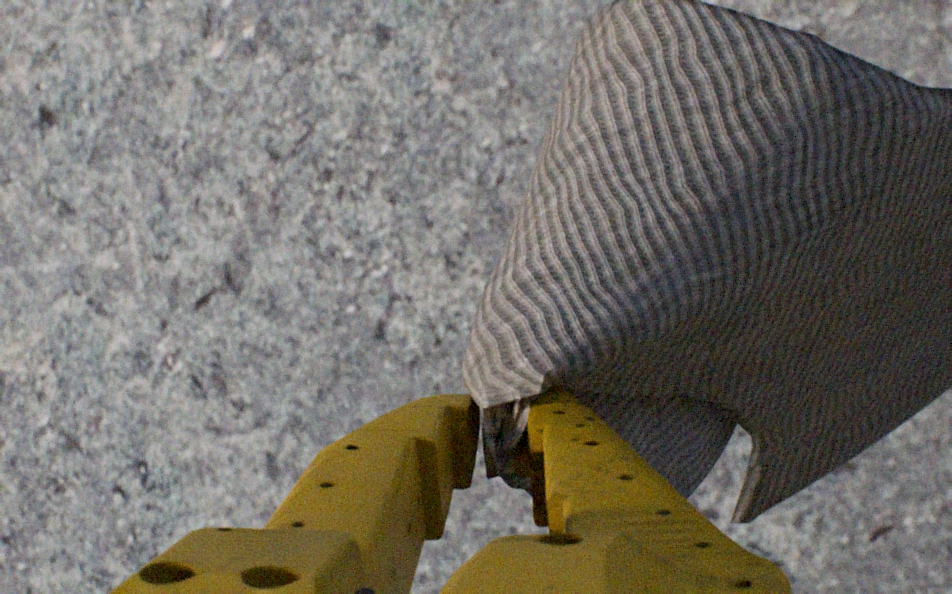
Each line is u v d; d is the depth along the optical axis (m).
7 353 0.604
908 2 0.434
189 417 0.565
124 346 0.576
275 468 0.550
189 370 0.563
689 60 0.300
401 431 0.289
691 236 0.298
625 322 0.295
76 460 0.593
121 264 0.573
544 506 0.293
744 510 0.404
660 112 0.299
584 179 0.298
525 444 0.301
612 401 0.331
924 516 0.446
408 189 0.514
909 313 0.372
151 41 0.557
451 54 0.502
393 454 0.283
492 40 0.495
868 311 0.356
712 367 0.335
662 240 0.297
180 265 0.560
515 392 0.291
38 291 0.593
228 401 0.557
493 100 0.497
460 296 0.509
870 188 0.314
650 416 0.340
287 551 0.237
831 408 0.387
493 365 0.293
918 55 0.434
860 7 0.441
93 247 0.578
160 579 0.235
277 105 0.535
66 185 0.582
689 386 0.338
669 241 0.297
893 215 0.325
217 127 0.547
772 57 0.300
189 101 0.552
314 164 0.530
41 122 0.585
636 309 0.296
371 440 0.287
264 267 0.544
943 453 0.442
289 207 0.536
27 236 0.593
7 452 0.609
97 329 0.581
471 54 0.499
